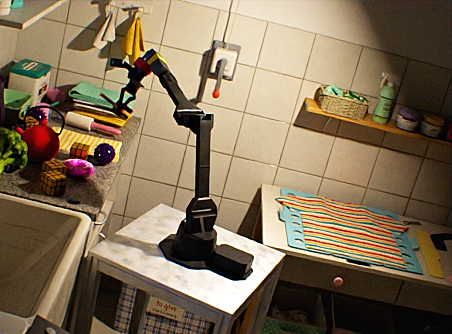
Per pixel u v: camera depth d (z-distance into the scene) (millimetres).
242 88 3100
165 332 3166
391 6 2954
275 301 3222
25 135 2458
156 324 3155
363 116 2977
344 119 2981
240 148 3198
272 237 2756
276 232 2803
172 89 2385
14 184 2298
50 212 2221
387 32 2994
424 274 2765
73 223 2218
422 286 2752
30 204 2216
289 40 3018
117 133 2847
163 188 3280
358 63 3041
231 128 3166
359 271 2737
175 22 3007
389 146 3169
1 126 2627
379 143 3166
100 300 3389
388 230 3042
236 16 2989
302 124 3148
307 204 3092
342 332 2981
